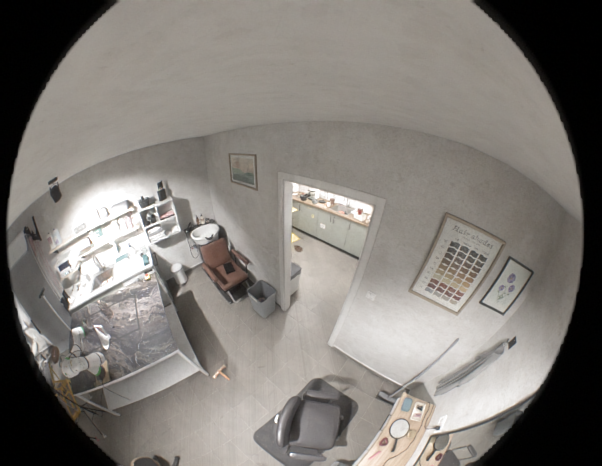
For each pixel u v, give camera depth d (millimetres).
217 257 2643
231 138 1852
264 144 1510
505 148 216
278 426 691
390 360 1360
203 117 686
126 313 1198
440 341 908
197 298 2568
